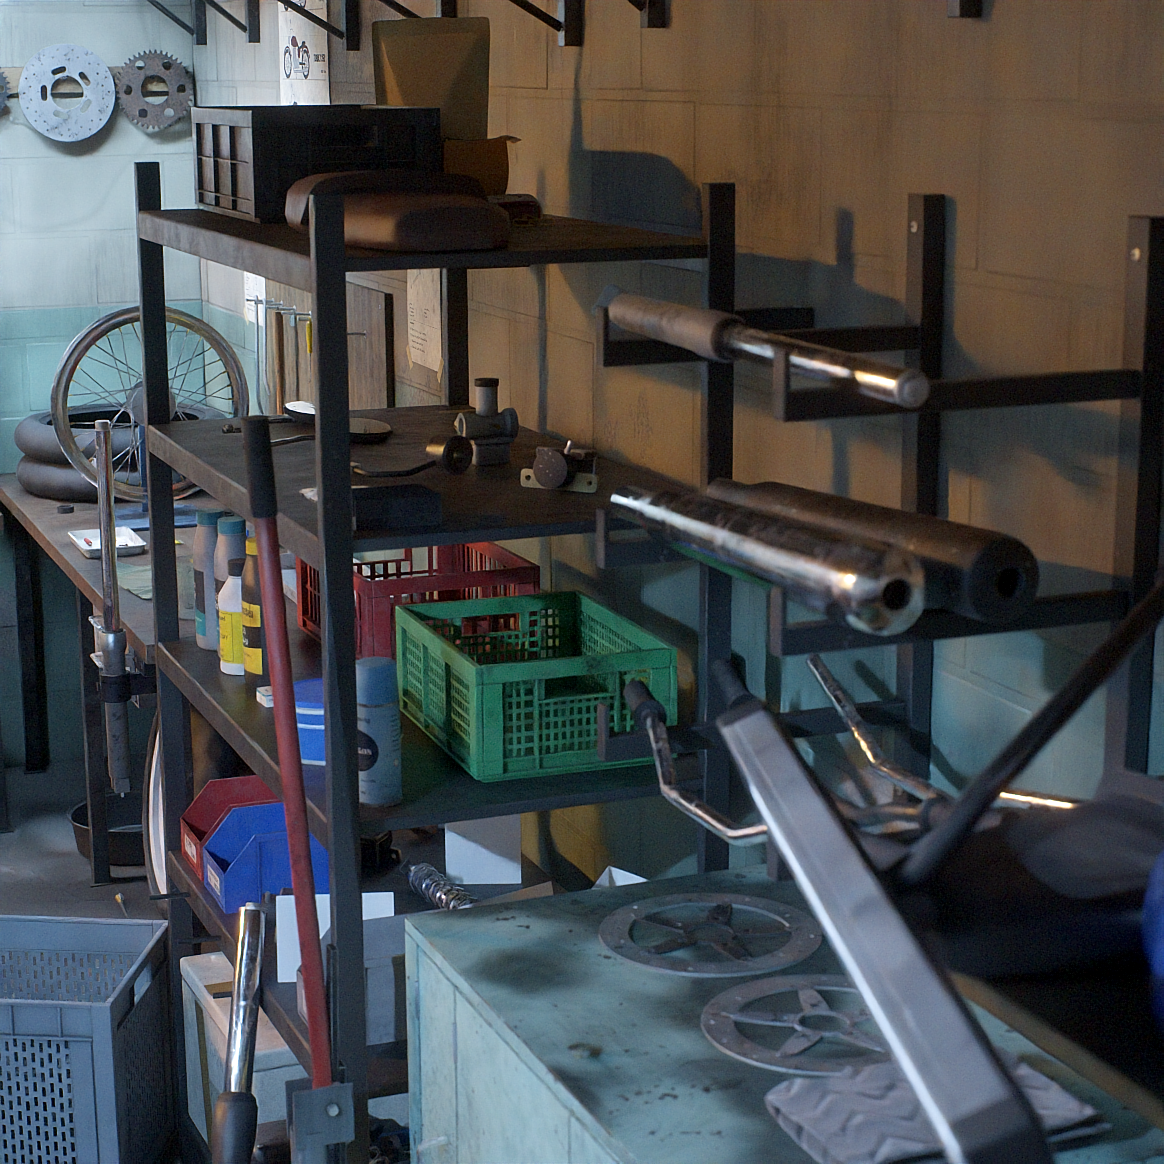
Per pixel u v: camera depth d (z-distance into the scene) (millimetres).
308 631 4056
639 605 3843
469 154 3748
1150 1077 1546
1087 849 1815
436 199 3048
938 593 2388
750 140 3317
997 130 2721
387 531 3053
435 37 3888
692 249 3096
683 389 3605
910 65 2890
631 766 3320
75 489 6006
